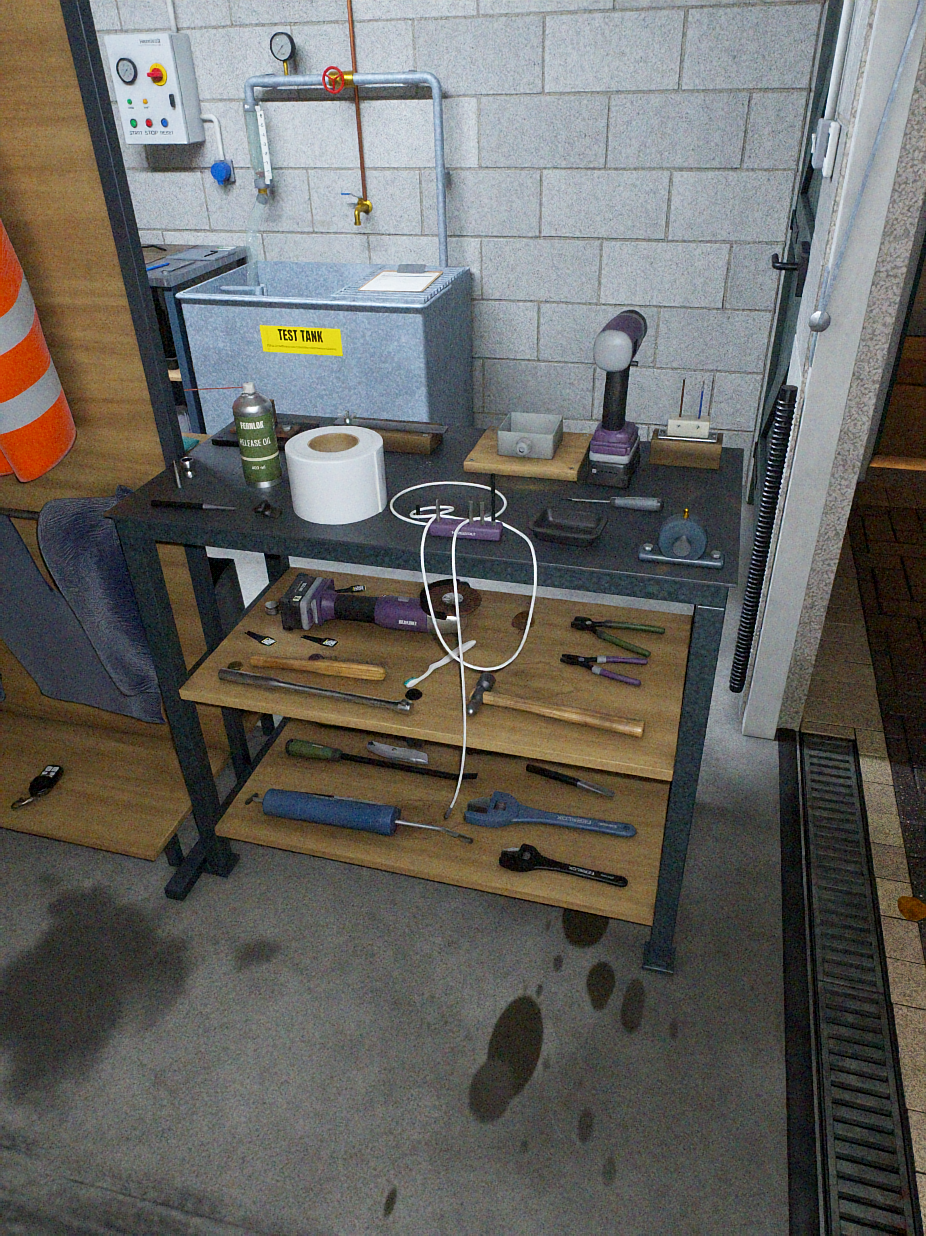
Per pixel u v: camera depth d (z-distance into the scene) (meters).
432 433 1.605
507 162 3.091
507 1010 1.606
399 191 3.243
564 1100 1.467
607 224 3.110
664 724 1.503
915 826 1.958
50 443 1.571
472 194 3.179
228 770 2.171
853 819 1.982
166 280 3.034
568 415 3.524
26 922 1.801
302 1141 1.423
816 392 1.741
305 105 3.174
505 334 3.419
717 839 1.940
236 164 3.353
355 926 1.772
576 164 3.035
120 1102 1.484
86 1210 1.345
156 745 2.058
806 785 2.077
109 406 1.607
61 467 1.715
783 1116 1.436
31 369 1.499
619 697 1.569
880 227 1.563
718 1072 1.500
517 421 1.604
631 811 1.827
